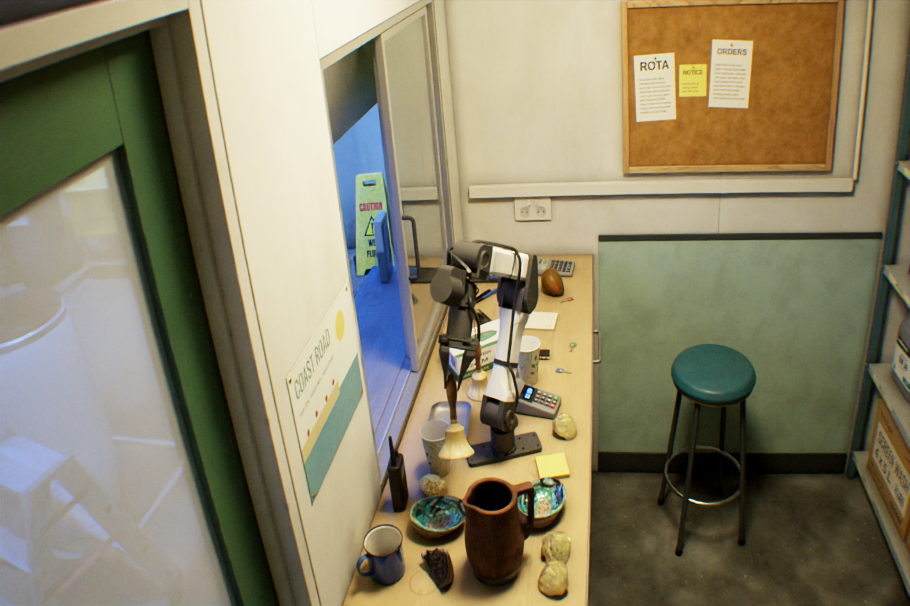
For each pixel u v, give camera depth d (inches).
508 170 106.21
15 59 23.01
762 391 111.04
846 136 93.66
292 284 48.67
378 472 67.92
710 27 91.90
